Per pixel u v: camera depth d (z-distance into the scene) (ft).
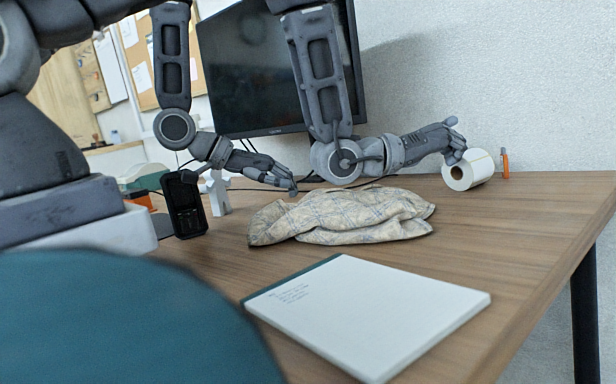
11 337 0.500
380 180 3.165
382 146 2.077
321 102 1.983
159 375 0.530
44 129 1.321
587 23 2.248
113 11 1.449
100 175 1.511
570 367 2.878
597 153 2.396
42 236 1.295
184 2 2.404
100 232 1.356
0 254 0.540
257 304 1.480
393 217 1.891
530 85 2.539
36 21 1.318
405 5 2.944
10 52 1.259
